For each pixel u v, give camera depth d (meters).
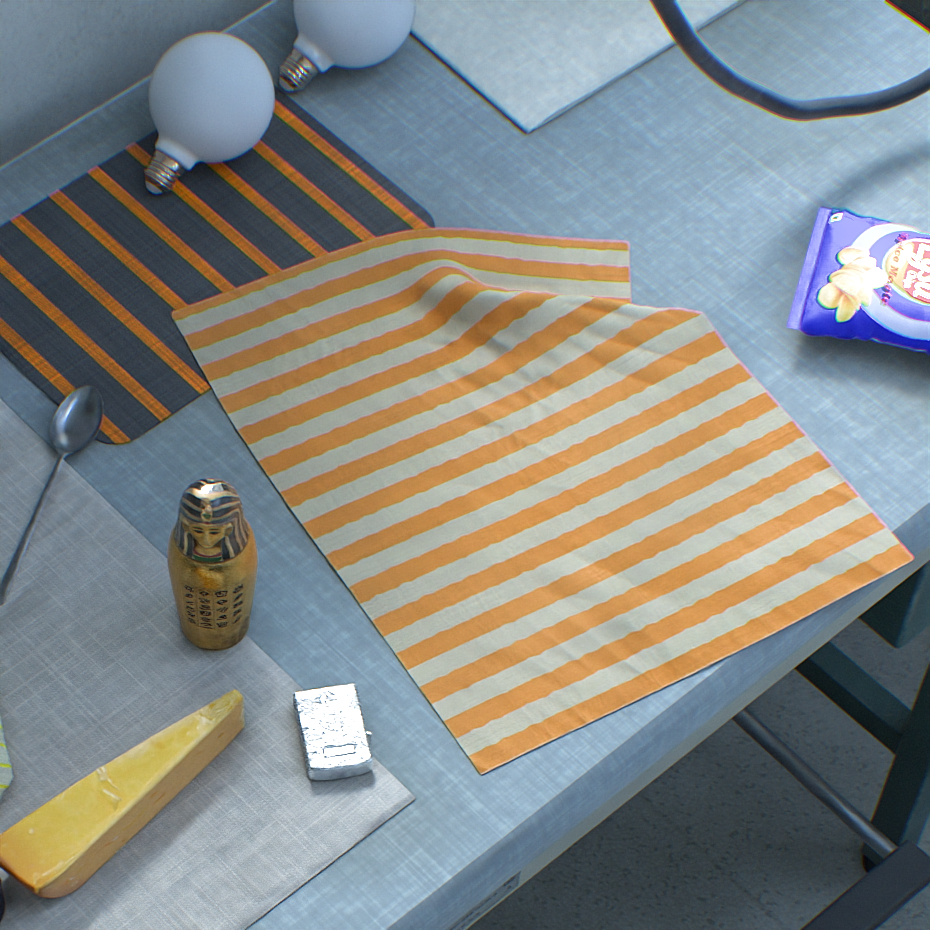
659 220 1.964
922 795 2.540
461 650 1.759
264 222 1.964
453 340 1.898
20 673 1.753
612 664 1.753
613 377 1.881
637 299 1.923
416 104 2.030
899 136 2.008
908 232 1.903
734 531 1.810
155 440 1.857
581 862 2.706
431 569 1.795
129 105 2.031
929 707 2.432
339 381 1.882
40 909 1.658
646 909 2.677
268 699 1.740
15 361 1.894
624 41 2.058
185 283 1.932
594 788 1.712
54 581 1.792
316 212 1.969
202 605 1.706
